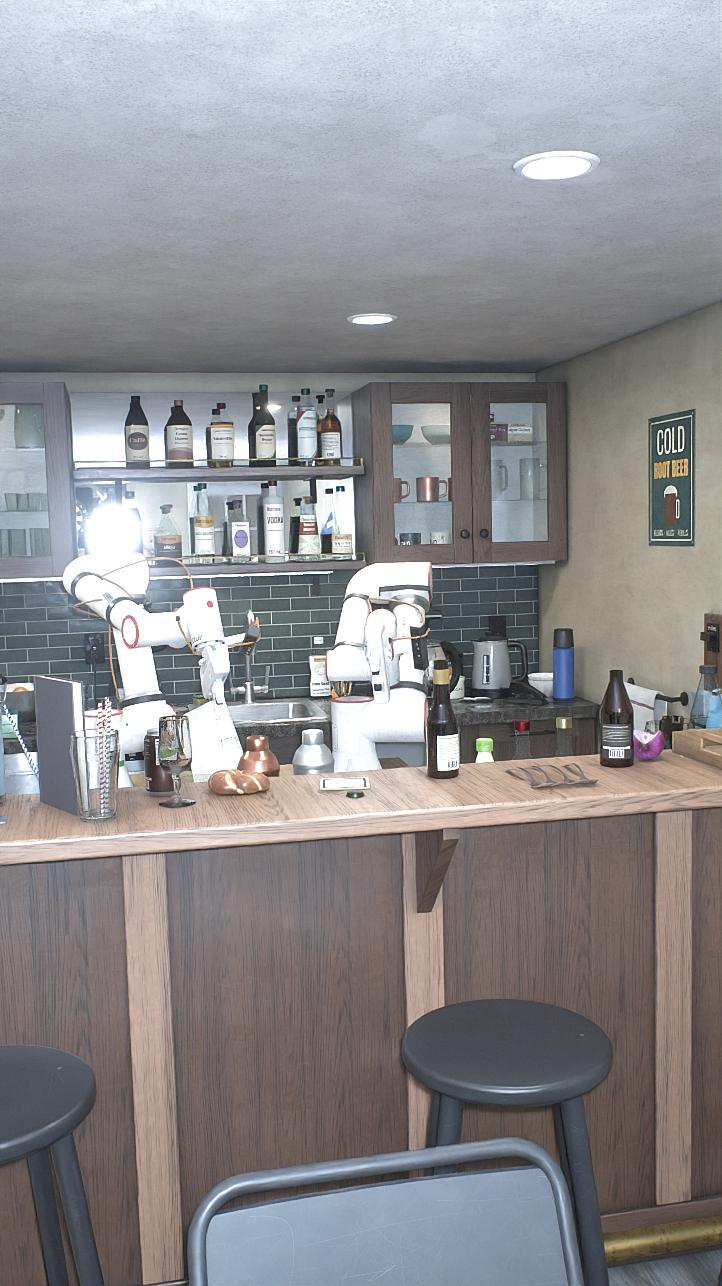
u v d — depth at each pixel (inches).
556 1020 74.06
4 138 68.86
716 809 94.89
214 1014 87.79
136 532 165.36
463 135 70.48
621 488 153.21
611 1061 69.06
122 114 65.45
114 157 72.85
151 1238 87.91
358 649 119.48
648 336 143.63
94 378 168.26
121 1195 87.61
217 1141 88.77
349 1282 53.02
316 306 123.04
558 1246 54.75
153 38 55.54
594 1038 71.25
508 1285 53.97
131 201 82.55
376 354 158.01
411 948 90.05
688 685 137.72
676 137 71.88
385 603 130.64
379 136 70.26
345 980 89.69
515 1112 93.69
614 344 153.27
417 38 56.33
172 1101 87.26
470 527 168.39
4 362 156.34
